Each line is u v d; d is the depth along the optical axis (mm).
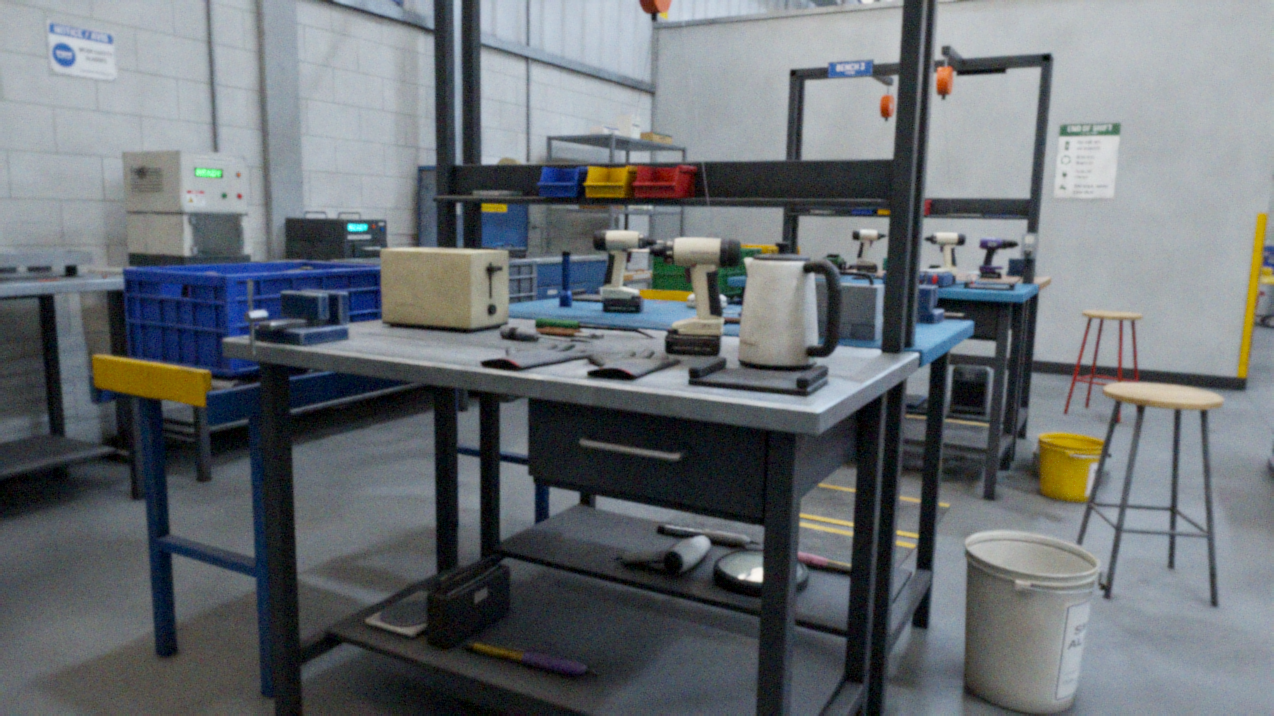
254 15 4776
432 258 2091
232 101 4708
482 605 2133
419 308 2126
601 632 2144
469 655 2019
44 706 2146
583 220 7808
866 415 1888
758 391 1437
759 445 1411
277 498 1971
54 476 3949
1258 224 6528
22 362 3926
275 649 2040
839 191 1925
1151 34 6695
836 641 2561
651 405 1437
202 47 4532
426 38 5920
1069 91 6998
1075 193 7065
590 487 1596
